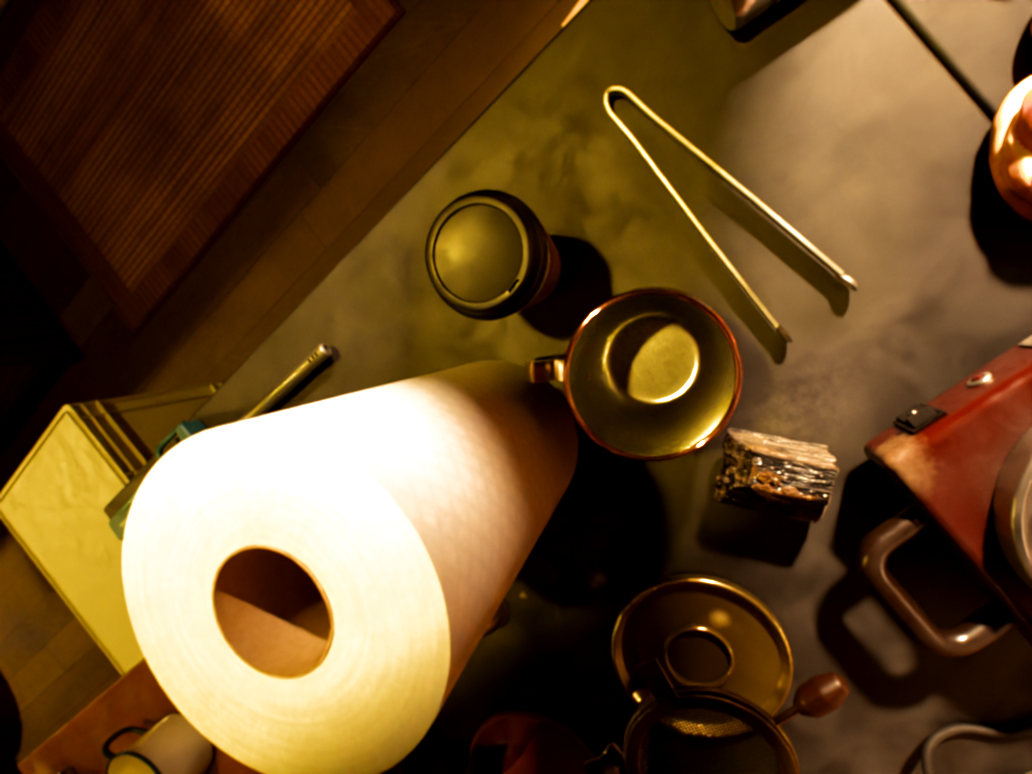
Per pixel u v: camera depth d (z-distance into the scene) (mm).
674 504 360
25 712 2034
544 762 370
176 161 1479
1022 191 268
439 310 384
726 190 323
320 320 410
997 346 299
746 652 357
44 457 1195
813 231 314
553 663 402
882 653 339
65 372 1715
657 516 364
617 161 337
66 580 1237
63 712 1975
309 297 410
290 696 171
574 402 292
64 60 1527
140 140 1500
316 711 169
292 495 159
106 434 1172
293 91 1355
